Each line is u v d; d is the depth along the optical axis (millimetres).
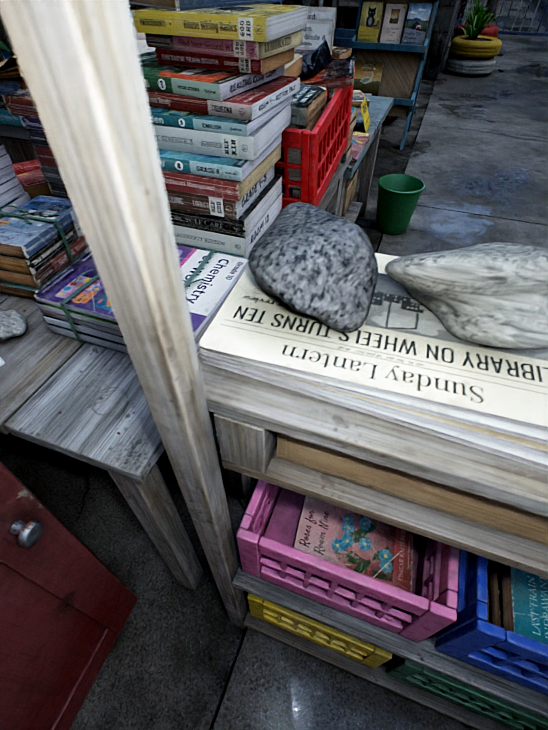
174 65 678
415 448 283
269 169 732
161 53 672
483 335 297
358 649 724
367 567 546
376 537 574
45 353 600
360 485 365
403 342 325
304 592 559
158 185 184
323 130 786
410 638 533
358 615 544
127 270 194
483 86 4295
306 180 824
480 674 521
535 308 280
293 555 472
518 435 274
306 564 470
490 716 697
